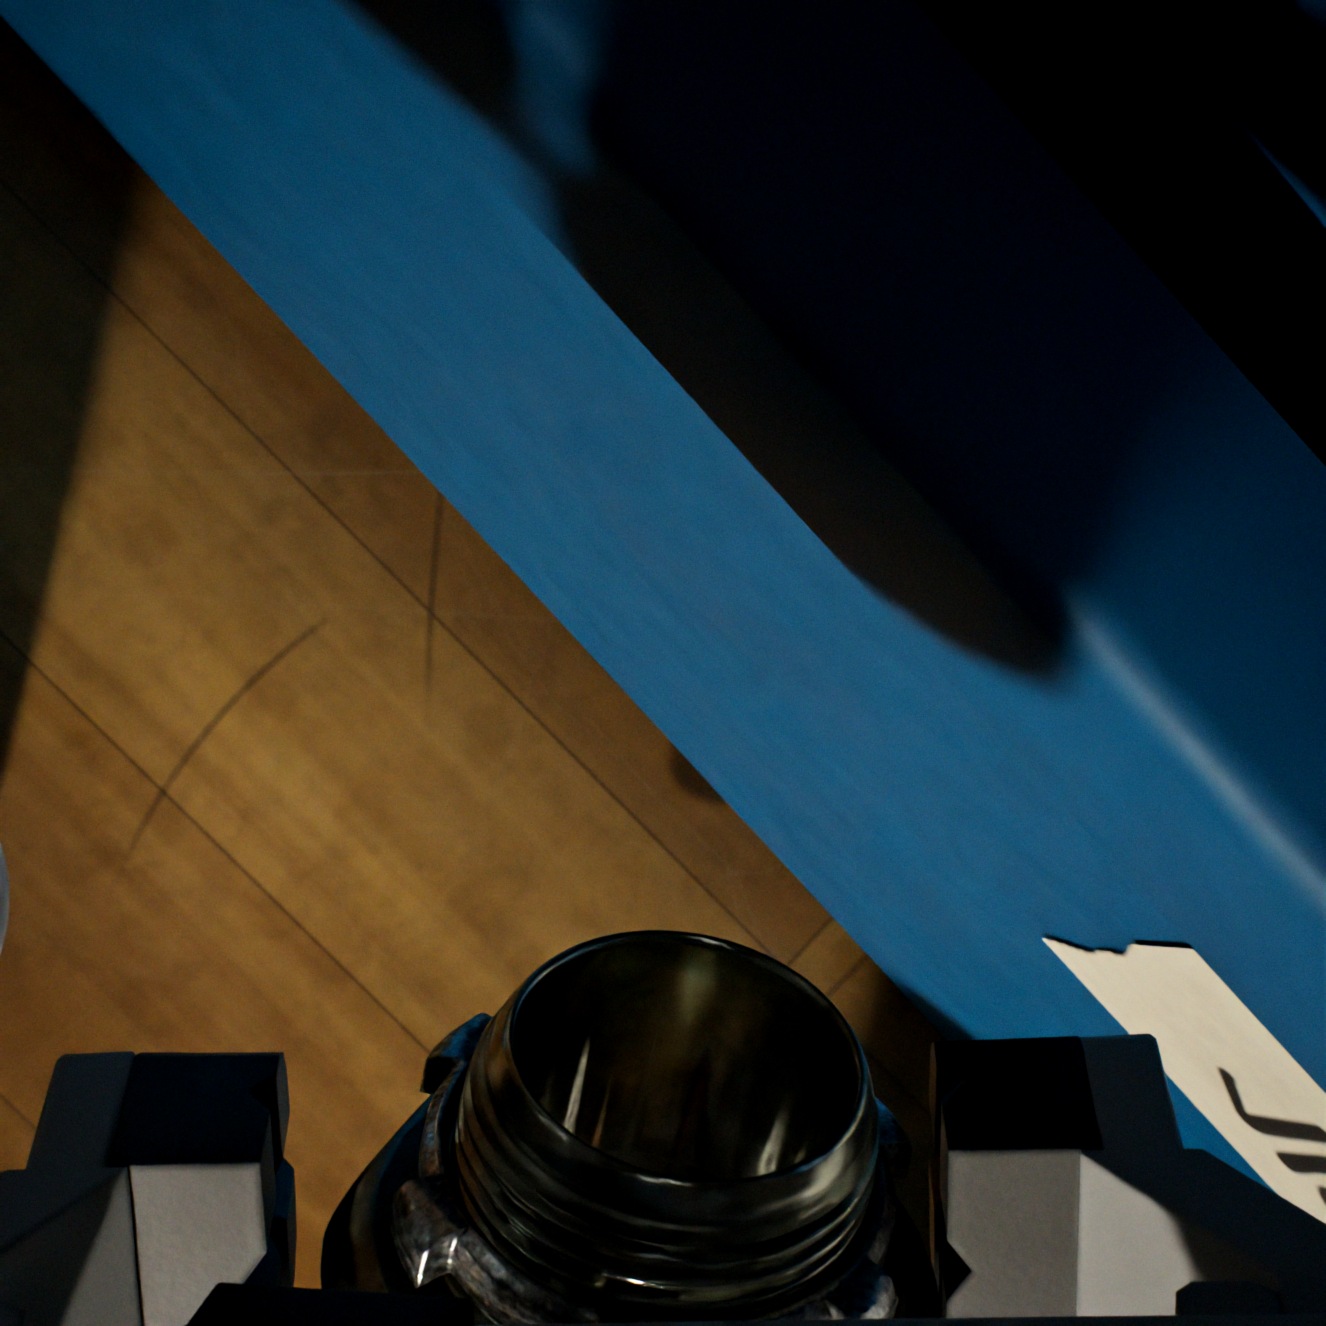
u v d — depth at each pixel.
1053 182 0.282
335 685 0.541
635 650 0.511
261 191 0.479
